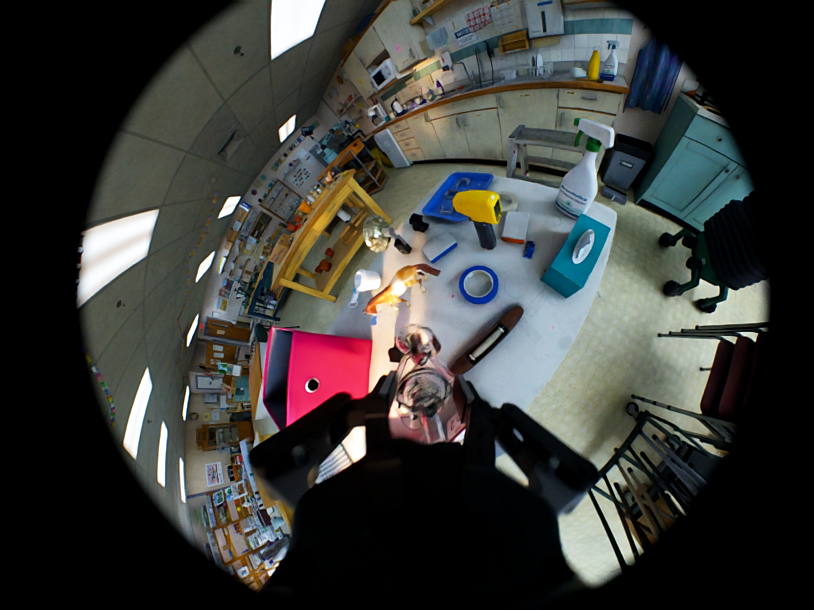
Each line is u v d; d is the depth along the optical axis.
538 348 0.287
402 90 1.332
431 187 1.857
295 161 2.897
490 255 0.419
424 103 1.275
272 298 2.959
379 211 1.731
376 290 0.582
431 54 0.701
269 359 0.353
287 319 2.739
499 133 1.045
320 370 0.310
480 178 0.525
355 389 0.392
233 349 2.508
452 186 0.595
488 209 0.274
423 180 2.019
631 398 0.382
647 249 0.528
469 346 0.364
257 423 2.488
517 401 0.267
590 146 0.156
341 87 1.486
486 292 0.391
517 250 0.385
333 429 0.060
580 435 0.470
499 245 0.416
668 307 0.373
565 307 0.284
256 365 1.095
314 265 2.797
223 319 3.137
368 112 1.518
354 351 0.423
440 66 0.841
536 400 0.693
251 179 2.196
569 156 0.790
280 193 3.155
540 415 0.644
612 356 0.541
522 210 0.414
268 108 0.841
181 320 1.212
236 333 3.660
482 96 0.777
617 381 0.473
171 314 0.844
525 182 0.440
